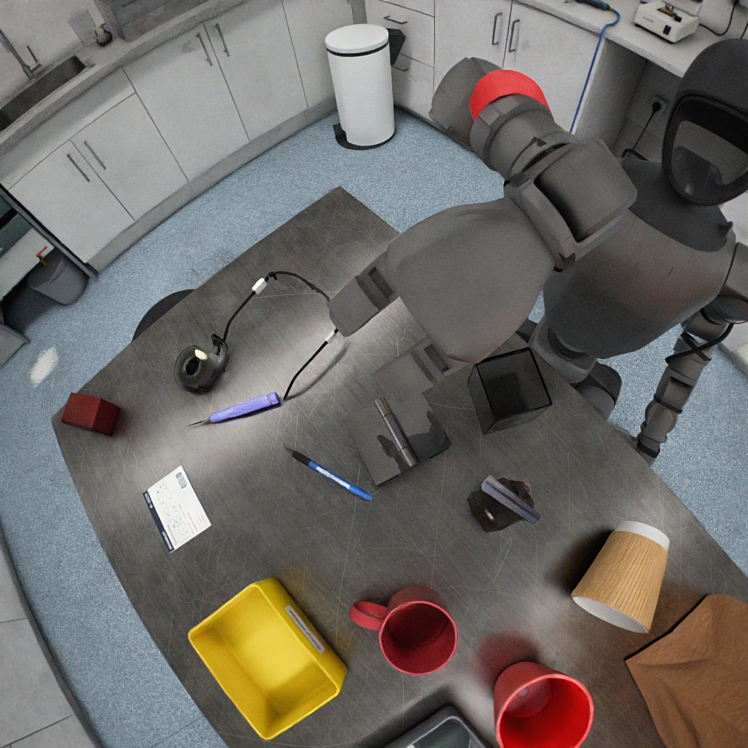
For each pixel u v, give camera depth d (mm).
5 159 1120
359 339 587
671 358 559
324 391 562
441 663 344
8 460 1541
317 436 539
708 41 905
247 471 530
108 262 1904
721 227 340
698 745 250
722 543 1137
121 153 1488
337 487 511
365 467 518
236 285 647
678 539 433
